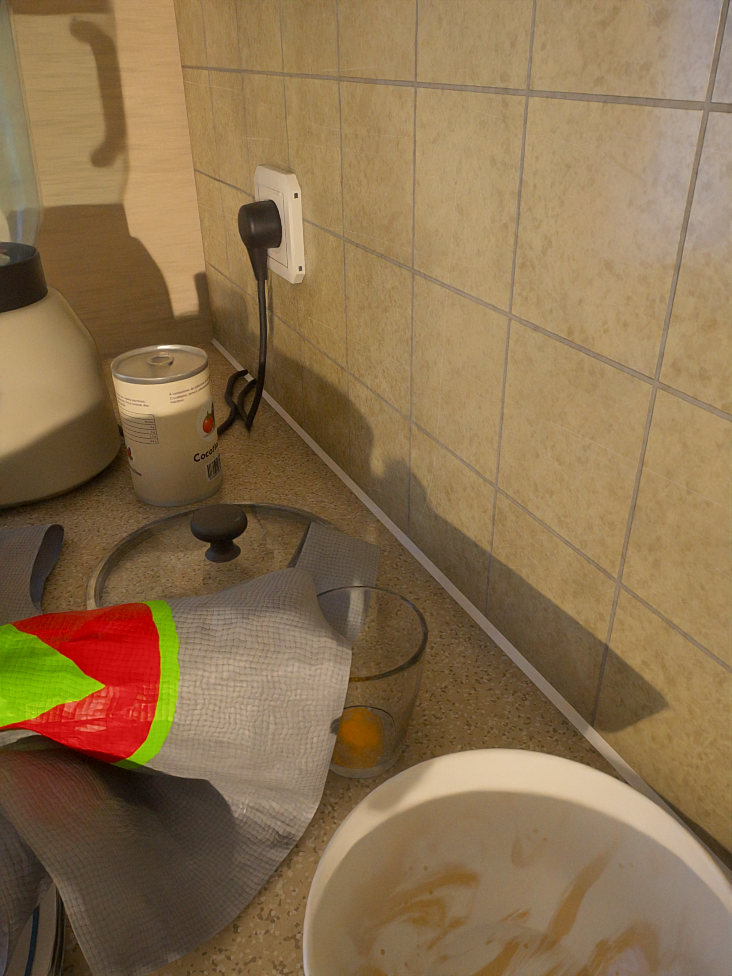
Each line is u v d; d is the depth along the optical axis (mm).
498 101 354
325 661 321
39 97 774
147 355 607
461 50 370
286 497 622
